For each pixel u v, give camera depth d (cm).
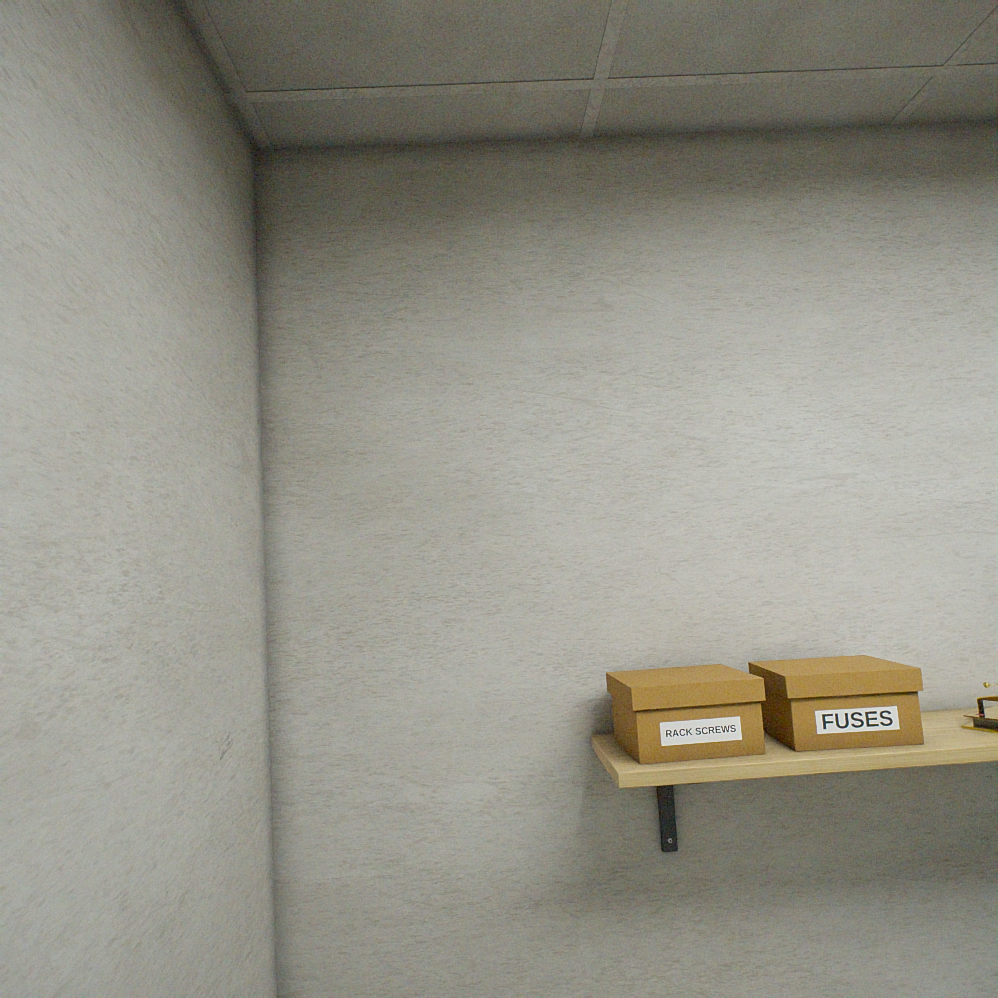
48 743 60.3
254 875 110.3
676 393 130.8
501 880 120.8
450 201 133.6
